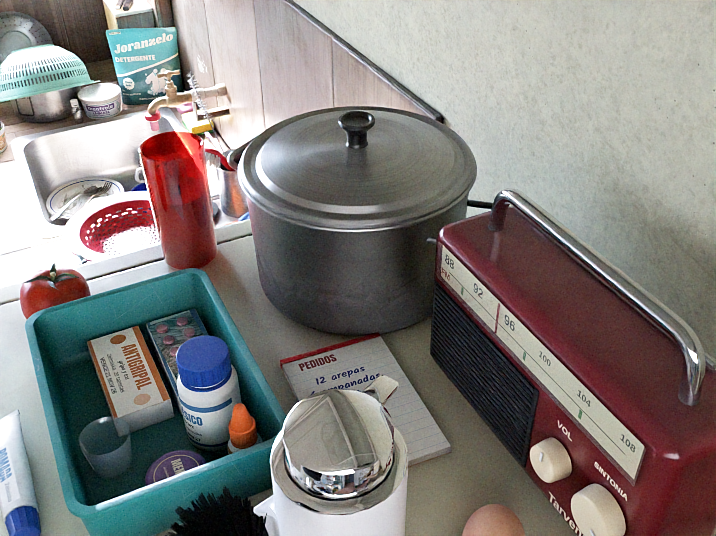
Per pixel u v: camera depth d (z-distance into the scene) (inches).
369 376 26.55
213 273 31.72
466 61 35.58
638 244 28.42
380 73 42.90
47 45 82.15
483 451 24.34
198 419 23.26
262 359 27.72
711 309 26.05
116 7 83.06
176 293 28.13
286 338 28.58
